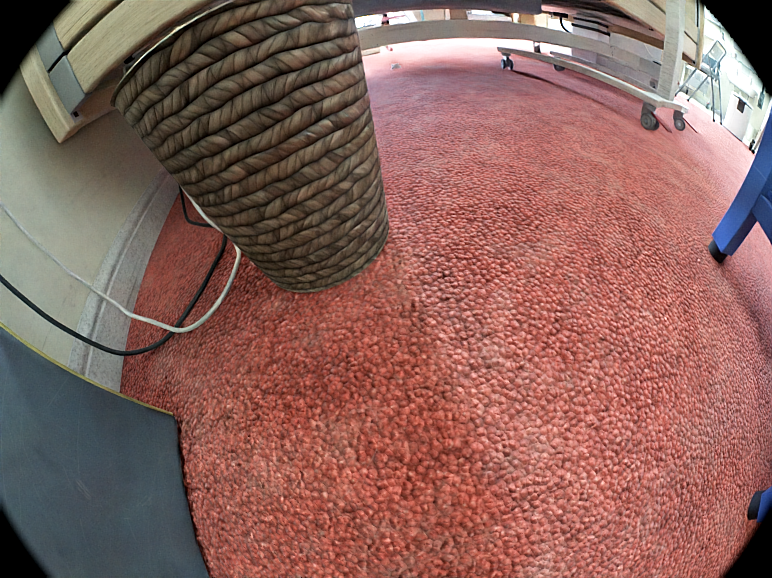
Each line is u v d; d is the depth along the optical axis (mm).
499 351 193
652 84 444
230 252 333
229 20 57
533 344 189
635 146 323
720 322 132
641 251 205
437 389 188
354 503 152
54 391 75
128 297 328
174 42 52
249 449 185
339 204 185
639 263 199
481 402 176
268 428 193
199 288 298
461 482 148
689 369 130
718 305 141
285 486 165
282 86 100
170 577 76
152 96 71
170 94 75
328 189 170
